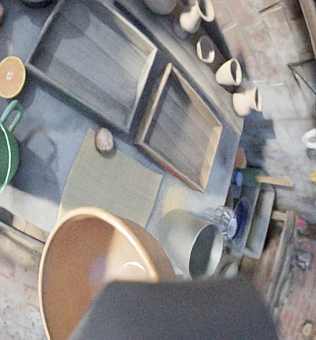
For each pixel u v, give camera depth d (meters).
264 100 0.730
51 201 0.348
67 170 0.365
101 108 0.392
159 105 0.478
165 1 0.387
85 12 0.347
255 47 0.538
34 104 0.315
